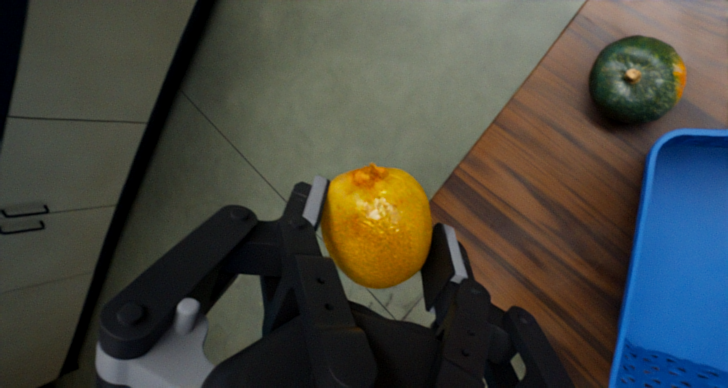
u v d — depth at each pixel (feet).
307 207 0.493
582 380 1.303
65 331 7.439
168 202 6.373
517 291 1.389
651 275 1.165
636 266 0.884
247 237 0.416
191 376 0.292
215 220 0.403
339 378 0.283
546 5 3.459
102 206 6.184
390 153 4.336
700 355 1.120
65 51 4.298
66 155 5.140
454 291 0.495
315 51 4.719
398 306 4.446
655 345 1.171
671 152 1.116
